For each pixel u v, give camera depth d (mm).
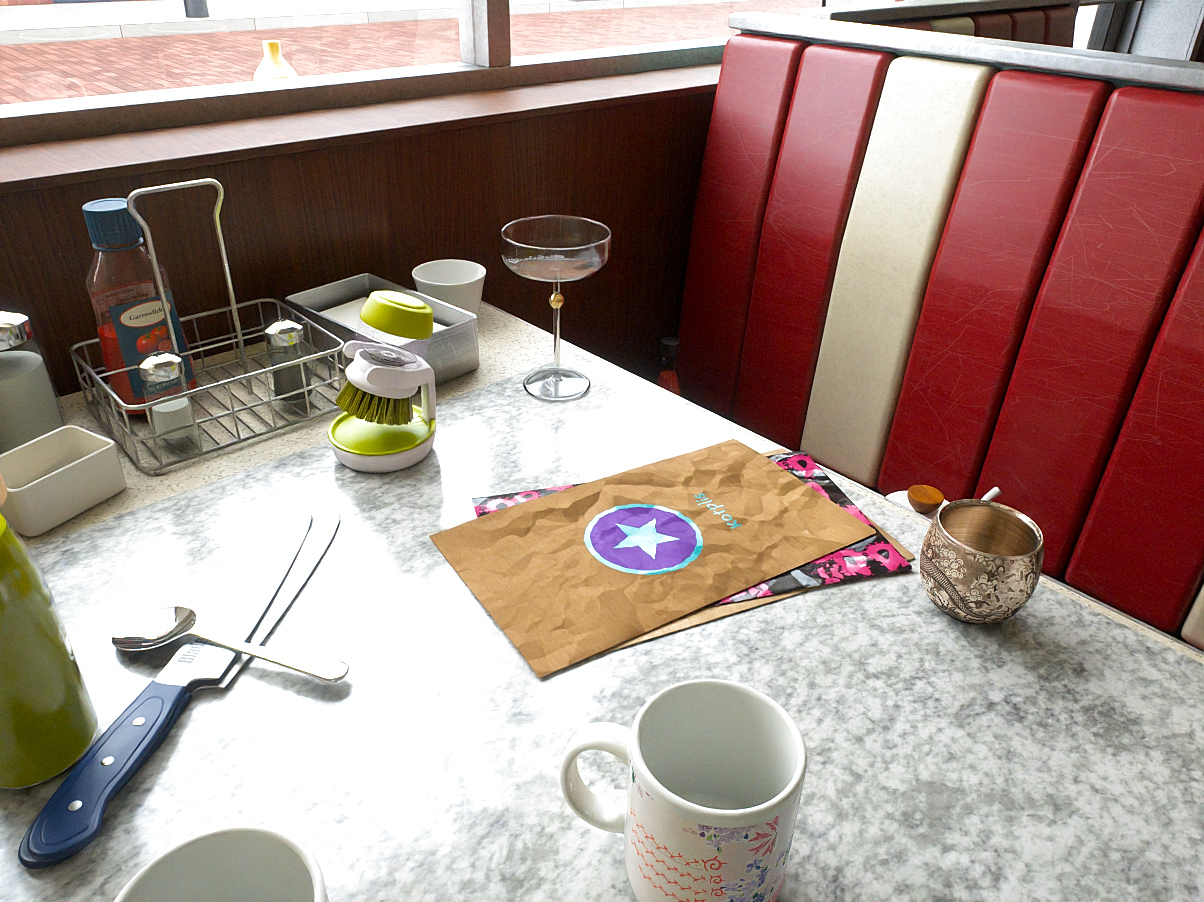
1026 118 1041
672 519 734
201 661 575
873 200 1193
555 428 865
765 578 671
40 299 890
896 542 717
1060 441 1089
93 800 477
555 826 490
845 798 510
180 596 644
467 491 768
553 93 1271
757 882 417
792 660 603
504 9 1256
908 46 1138
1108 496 1065
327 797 502
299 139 987
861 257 1220
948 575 610
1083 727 559
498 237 1241
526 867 469
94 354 944
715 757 479
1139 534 1050
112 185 893
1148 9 2753
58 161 881
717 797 494
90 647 598
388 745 534
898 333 1209
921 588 672
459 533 712
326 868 465
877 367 1247
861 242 1215
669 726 461
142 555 683
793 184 1275
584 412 894
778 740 445
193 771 515
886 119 1162
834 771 526
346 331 919
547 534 712
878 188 1185
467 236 1205
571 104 1212
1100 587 1100
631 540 708
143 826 484
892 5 1505
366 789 507
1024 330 1097
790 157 1272
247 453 816
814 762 531
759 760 464
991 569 593
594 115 1271
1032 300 1079
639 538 711
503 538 706
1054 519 1120
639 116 1329
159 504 741
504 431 858
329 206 1056
